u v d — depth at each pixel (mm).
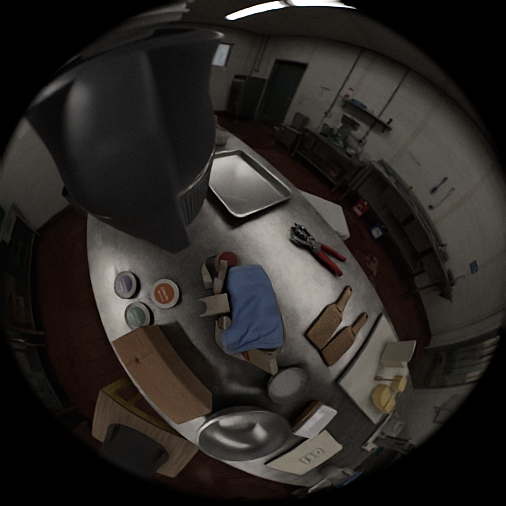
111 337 215
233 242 413
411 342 243
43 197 524
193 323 296
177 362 215
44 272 590
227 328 217
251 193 517
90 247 289
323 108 1818
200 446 87
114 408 129
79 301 722
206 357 265
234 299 232
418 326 1460
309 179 2251
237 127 2768
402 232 1786
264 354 178
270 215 490
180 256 359
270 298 259
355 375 275
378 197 1961
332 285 424
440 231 1118
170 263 344
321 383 272
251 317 232
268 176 568
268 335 216
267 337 213
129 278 284
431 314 1383
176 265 346
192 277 344
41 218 613
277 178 552
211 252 385
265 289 257
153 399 131
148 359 170
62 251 807
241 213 464
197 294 329
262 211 490
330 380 278
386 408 160
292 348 314
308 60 1163
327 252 478
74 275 792
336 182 2101
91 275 260
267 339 212
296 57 1233
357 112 1410
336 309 375
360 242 1866
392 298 1567
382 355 313
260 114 3105
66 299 655
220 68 1800
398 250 1951
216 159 573
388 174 1418
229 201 476
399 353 254
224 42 1042
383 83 666
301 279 409
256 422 191
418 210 1343
